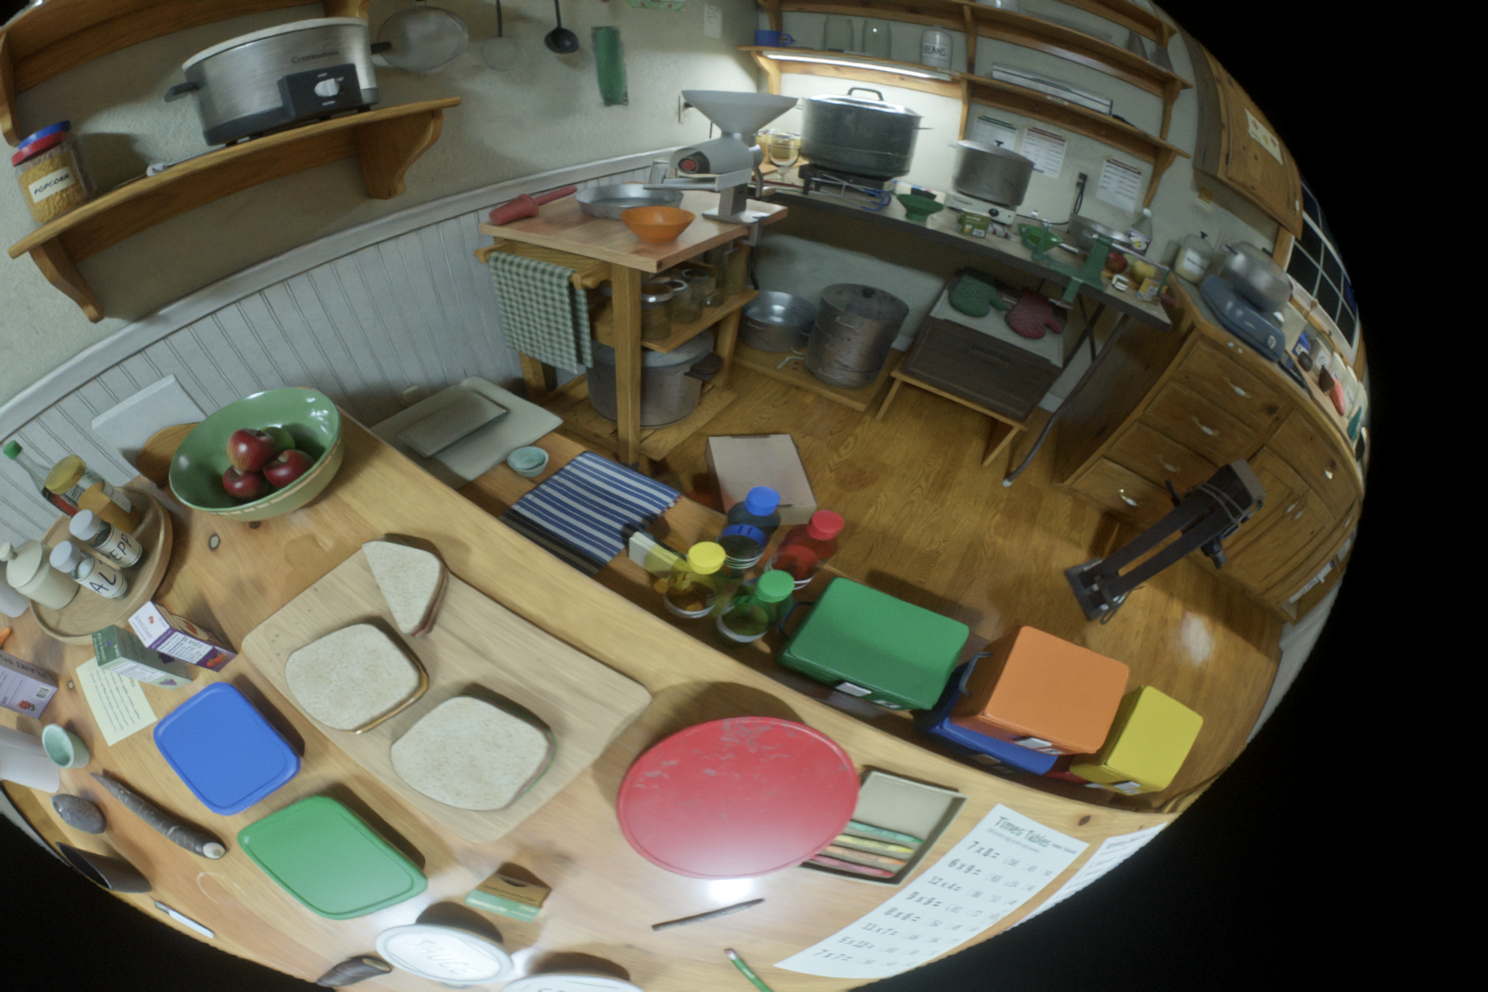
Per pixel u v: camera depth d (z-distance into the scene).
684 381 1.343
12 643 0.345
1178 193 0.720
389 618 0.437
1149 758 0.215
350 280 0.943
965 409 1.652
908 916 0.131
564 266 1.014
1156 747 0.225
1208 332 0.622
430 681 0.385
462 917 0.190
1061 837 0.147
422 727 0.323
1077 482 1.162
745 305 2.016
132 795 0.220
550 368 1.613
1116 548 1.084
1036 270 0.879
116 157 0.460
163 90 0.436
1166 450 0.867
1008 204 1.048
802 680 0.617
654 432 1.487
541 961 0.141
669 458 1.552
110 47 0.289
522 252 1.064
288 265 0.812
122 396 0.690
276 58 0.378
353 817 0.251
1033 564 1.114
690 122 1.374
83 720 0.291
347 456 0.635
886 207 1.130
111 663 0.285
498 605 0.450
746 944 0.148
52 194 0.305
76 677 0.338
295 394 0.621
